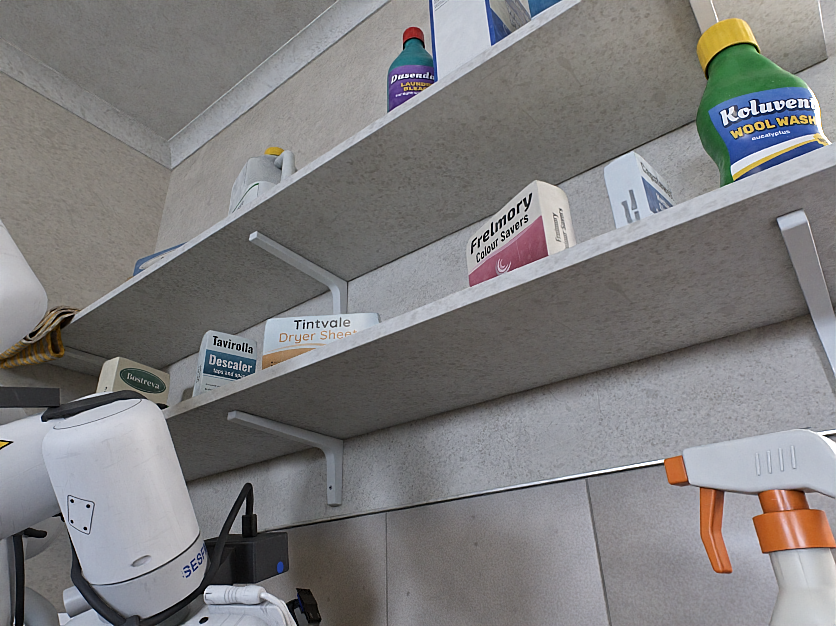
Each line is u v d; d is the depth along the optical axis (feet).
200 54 5.009
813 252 1.524
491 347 2.099
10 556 1.578
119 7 4.607
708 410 2.041
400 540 2.607
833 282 1.761
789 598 0.940
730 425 1.982
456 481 2.574
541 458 2.364
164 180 5.904
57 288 4.708
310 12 4.700
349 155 2.587
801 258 1.548
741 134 1.639
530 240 1.891
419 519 2.584
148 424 1.248
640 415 2.180
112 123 5.551
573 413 2.348
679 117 2.454
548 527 2.212
